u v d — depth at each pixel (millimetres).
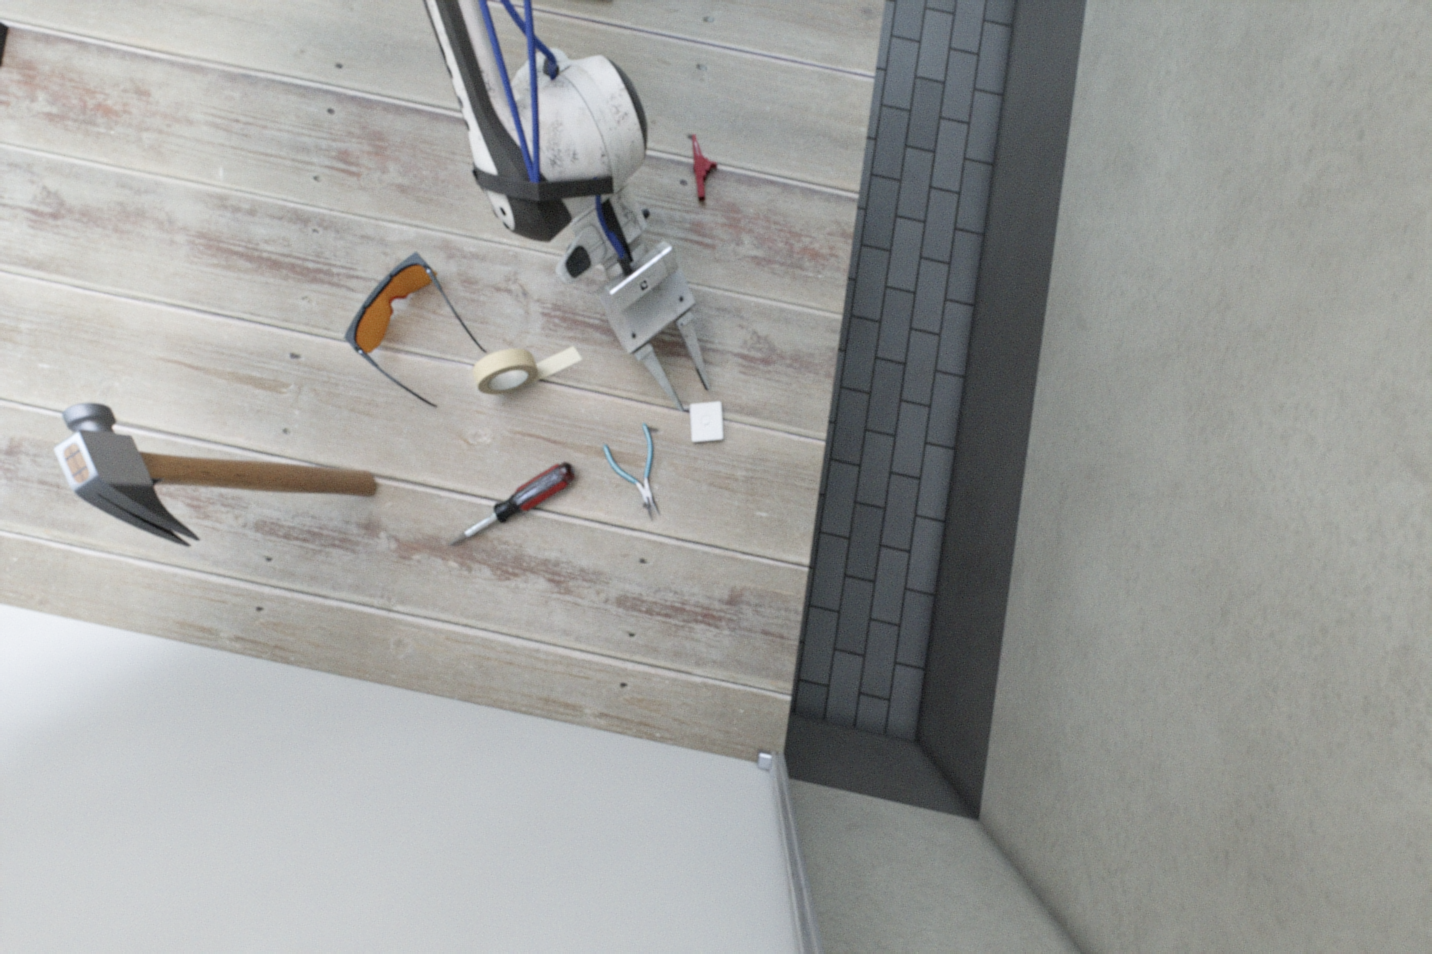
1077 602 893
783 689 735
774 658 736
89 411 430
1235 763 592
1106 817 763
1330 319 562
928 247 1522
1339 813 491
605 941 397
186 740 529
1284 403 597
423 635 737
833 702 1479
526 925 396
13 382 749
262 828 437
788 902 476
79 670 614
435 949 363
